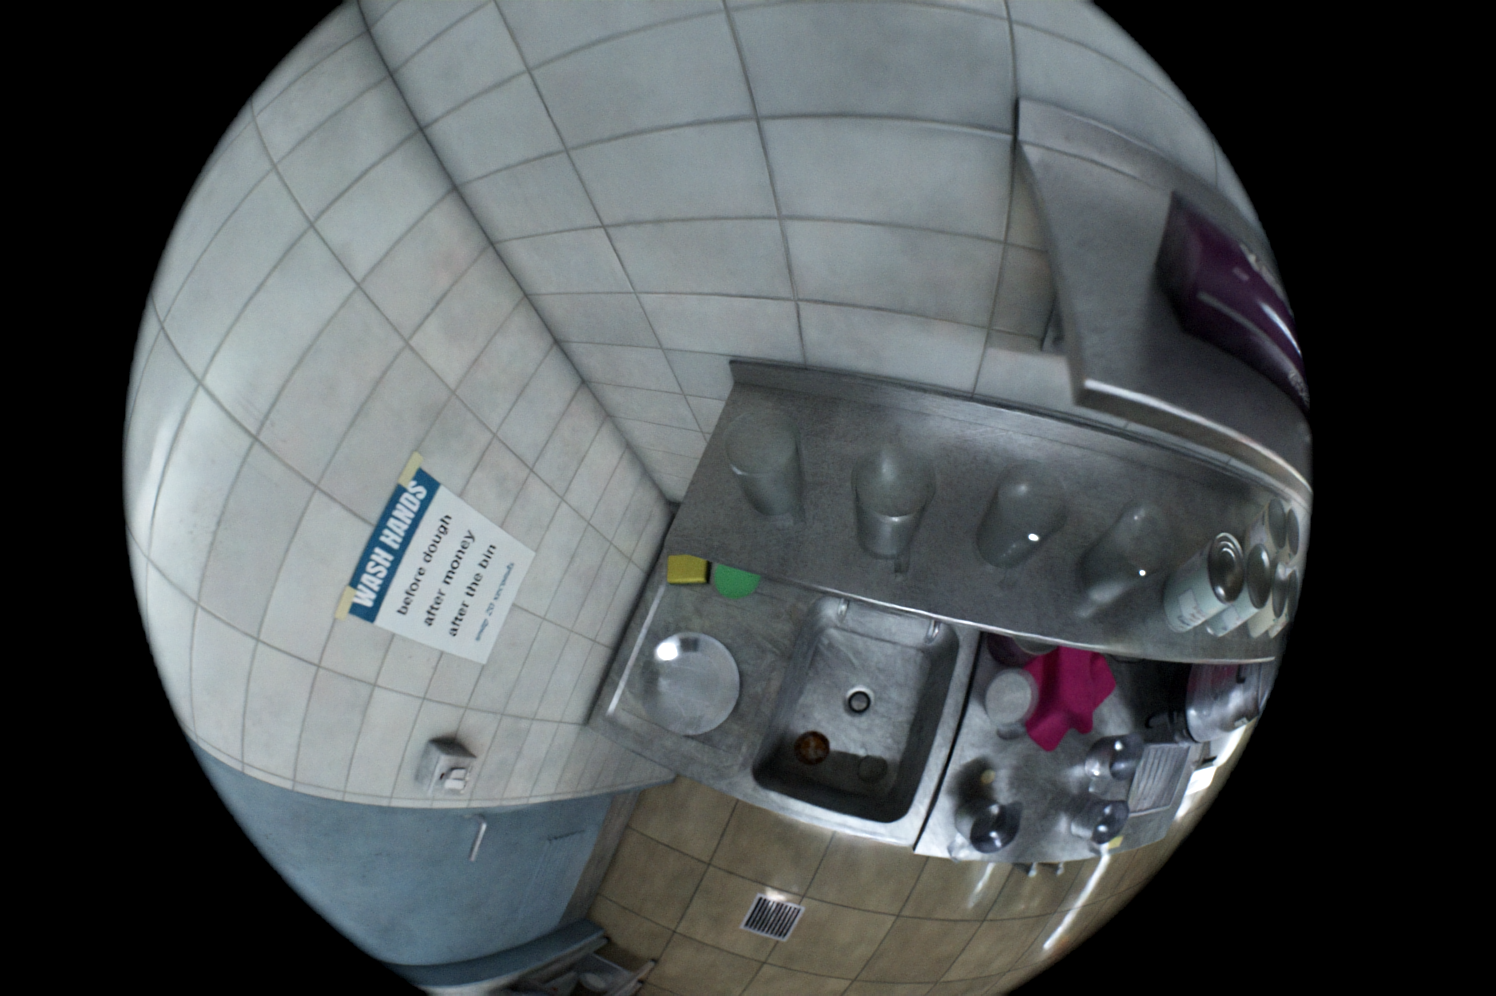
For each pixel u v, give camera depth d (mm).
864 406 548
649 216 431
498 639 694
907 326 435
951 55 194
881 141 282
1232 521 314
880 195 325
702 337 576
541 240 509
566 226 476
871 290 416
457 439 569
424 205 426
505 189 445
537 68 293
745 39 239
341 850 404
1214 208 133
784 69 255
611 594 997
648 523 1091
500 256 558
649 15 233
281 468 337
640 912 1302
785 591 1029
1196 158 116
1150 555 354
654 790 1606
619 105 320
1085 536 395
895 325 441
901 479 489
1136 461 408
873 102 255
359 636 448
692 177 374
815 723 1097
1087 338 133
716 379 644
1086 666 695
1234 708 277
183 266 143
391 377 456
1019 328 372
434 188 429
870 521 475
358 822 471
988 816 663
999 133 230
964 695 801
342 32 168
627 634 1057
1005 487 450
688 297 520
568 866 1145
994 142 238
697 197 393
